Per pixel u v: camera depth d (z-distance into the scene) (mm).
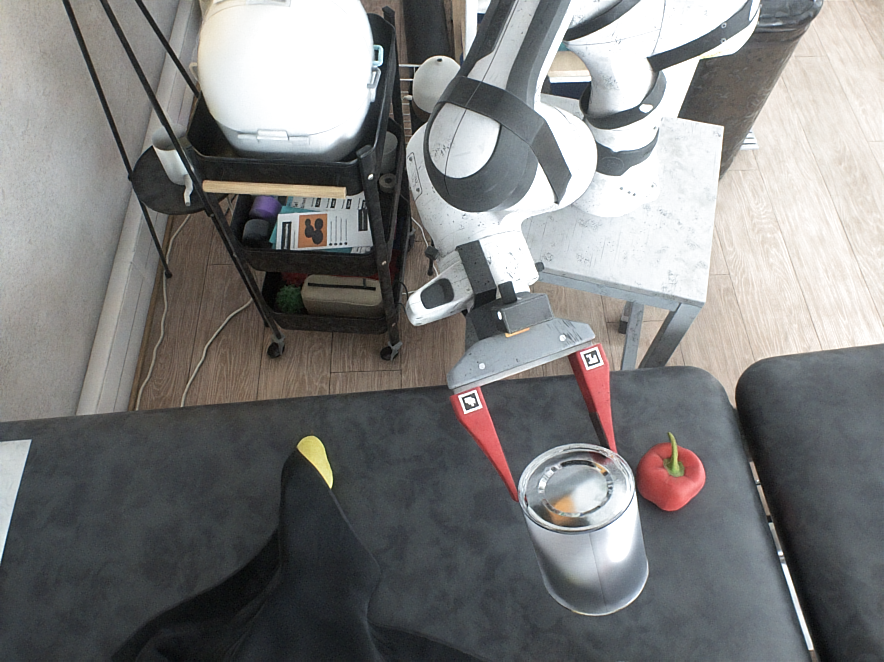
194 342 1864
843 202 2073
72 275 1602
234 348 1849
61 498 913
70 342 1583
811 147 2186
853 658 818
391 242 1481
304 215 1468
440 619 832
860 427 936
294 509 831
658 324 1870
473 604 841
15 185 1396
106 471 932
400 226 1864
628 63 880
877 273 1943
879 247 1988
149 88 1277
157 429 966
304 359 1830
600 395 623
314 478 859
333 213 1470
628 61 876
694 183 1156
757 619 831
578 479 603
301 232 1446
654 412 966
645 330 1861
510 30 493
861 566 856
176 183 1563
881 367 982
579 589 598
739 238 2011
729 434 959
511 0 493
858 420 941
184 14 2315
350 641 709
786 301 1901
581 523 561
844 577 855
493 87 495
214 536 886
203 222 2065
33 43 1477
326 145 1194
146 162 1602
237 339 1863
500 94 491
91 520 898
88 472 931
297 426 965
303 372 1810
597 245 1095
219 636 766
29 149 1448
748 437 991
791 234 2016
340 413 976
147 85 1271
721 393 996
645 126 971
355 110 1178
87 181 1686
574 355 631
